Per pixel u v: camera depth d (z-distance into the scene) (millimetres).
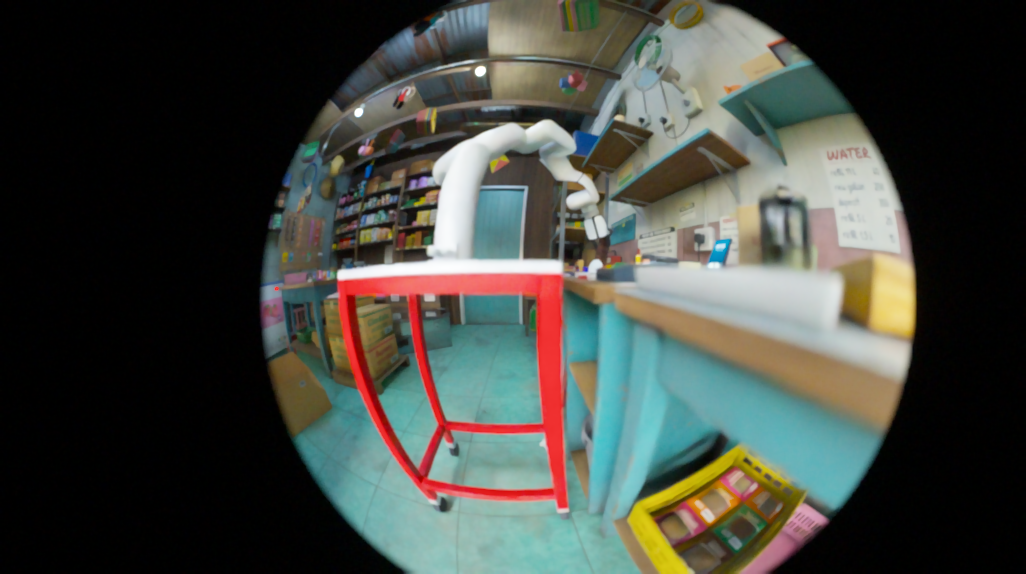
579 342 608
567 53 801
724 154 409
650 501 248
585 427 557
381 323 884
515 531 297
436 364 1335
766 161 342
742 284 101
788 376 57
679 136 646
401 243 1897
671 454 440
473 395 1054
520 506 409
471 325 2576
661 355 209
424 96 1023
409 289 228
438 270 238
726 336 100
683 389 170
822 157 148
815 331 55
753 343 81
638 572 149
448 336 1728
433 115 999
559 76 1123
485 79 1191
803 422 53
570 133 2204
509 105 1421
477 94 1452
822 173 174
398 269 216
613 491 278
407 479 320
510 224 2655
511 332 2432
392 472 303
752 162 394
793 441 54
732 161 430
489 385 1205
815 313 54
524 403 1070
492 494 318
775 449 65
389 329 984
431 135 1584
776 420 73
